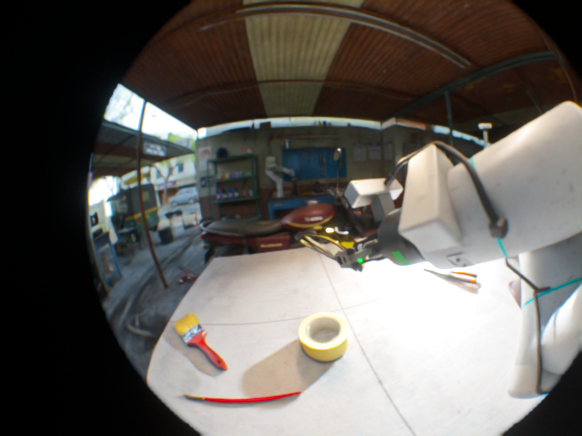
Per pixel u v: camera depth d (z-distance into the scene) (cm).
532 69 76.3
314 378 24.2
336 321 35.9
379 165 381.8
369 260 24.2
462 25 68.4
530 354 5.1
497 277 49.4
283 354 29.4
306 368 26.5
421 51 123.9
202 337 26.4
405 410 16.1
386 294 51.6
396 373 24.8
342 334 31.7
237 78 141.3
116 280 78.6
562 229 5.6
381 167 384.5
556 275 6.6
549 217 6.1
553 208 5.8
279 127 293.8
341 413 16.7
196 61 80.7
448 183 12.8
